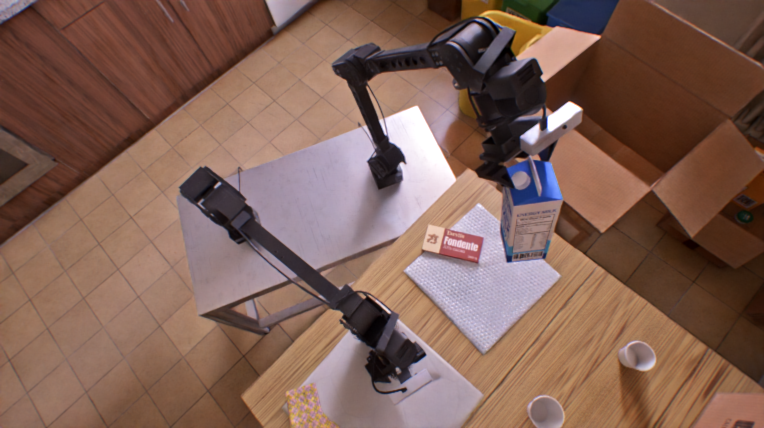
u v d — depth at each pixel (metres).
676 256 1.811
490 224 1.159
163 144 2.321
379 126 1.185
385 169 1.294
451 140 2.151
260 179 1.500
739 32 1.701
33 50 1.667
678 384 0.965
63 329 1.953
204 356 1.839
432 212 1.195
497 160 0.659
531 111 0.587
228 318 1.459
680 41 1.133
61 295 2.022
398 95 2.297
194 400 1.771
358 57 0.914
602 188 1.141
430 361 1.036
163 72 2.120
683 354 0.988
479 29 0.598
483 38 0.596
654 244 1.840
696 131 1.269
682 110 1.261
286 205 1.448
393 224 1.380
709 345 1.663
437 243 1.142
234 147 2.267
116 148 2.274
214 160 2.246
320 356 1.068
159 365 1.843
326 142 1.535
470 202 1.195
